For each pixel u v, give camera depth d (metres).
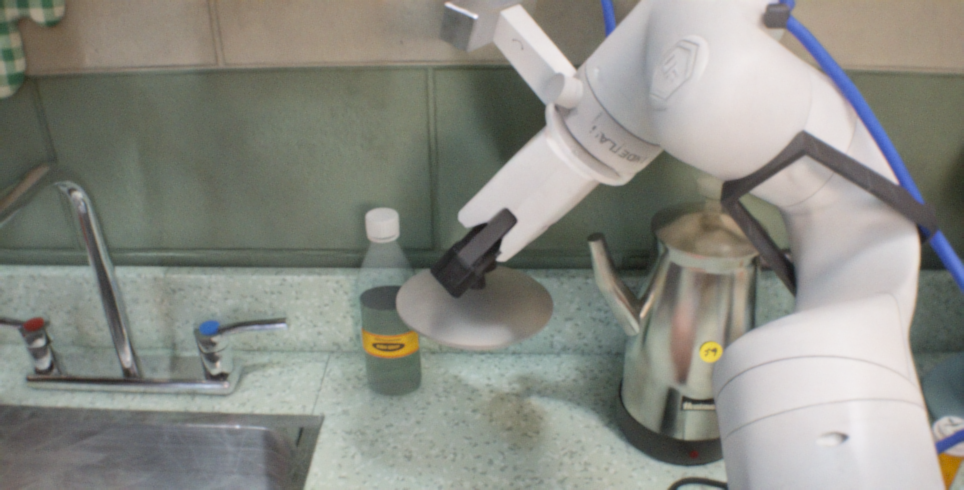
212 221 0.827
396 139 0.773
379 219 0.718
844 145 0.389
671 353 0.666
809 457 0.277
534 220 0.514
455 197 0.802
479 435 0.757
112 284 0.770
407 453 0.737
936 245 0.370
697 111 0.360
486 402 0.799
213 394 0.815
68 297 0.855
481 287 0.621
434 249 0.834
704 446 0.698
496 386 0.821
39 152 0.794
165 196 0.814
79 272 0.843
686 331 0.653
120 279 0.840
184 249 0.846
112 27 0.726
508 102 0.750
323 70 0.741
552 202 0.503
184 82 0.751
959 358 0.786
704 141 0.367
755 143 0.370
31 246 0.852
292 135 0.775
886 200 0.364
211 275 0.834
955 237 0.801
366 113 0.761
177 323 0.866
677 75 0.371
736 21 0.372
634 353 0.704
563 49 0.722
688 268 0.634
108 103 0.765
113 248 0.849
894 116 0.739
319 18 0.716
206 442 0.779
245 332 0.794
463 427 0.767
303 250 0.840
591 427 0.763
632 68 0.448
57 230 0.840
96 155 0.793
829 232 0.409
